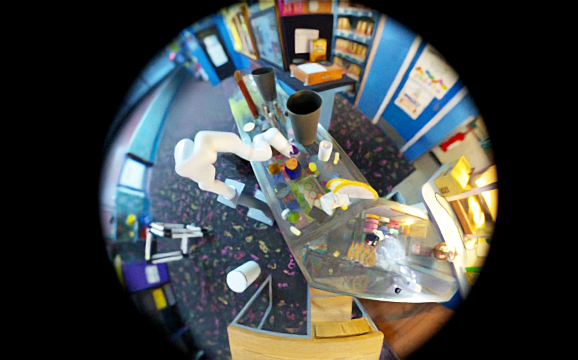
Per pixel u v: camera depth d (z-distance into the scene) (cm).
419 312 49.0
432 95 79.5
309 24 59.3
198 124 258.4
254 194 175.5
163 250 160.0
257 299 129.3
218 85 335.0
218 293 133.4
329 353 36.6
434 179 58.8
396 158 171.3
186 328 104.1
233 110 103.8
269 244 152.2
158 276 120.7
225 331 111.4
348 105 218.2
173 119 310.6
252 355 38.0
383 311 73.1
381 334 37.3
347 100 224.0
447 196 50.1
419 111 107.3
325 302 86.3
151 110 249.0
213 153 35.4
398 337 41.8
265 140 50.8
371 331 42.5
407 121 133.3
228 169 194.7
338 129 198.1
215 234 162.3
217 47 223.9
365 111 200.0
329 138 79.7
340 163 82.7
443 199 53.9
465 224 41.4
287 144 57.3
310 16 52.1
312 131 64.7
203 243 159.3
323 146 64.7
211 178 62.9
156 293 101.7
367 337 38.1
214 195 182.5
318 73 81.9
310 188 84.2
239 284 100.5
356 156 178.6
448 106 68.9
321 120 154.2
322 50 78.9
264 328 113.7
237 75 60.7
